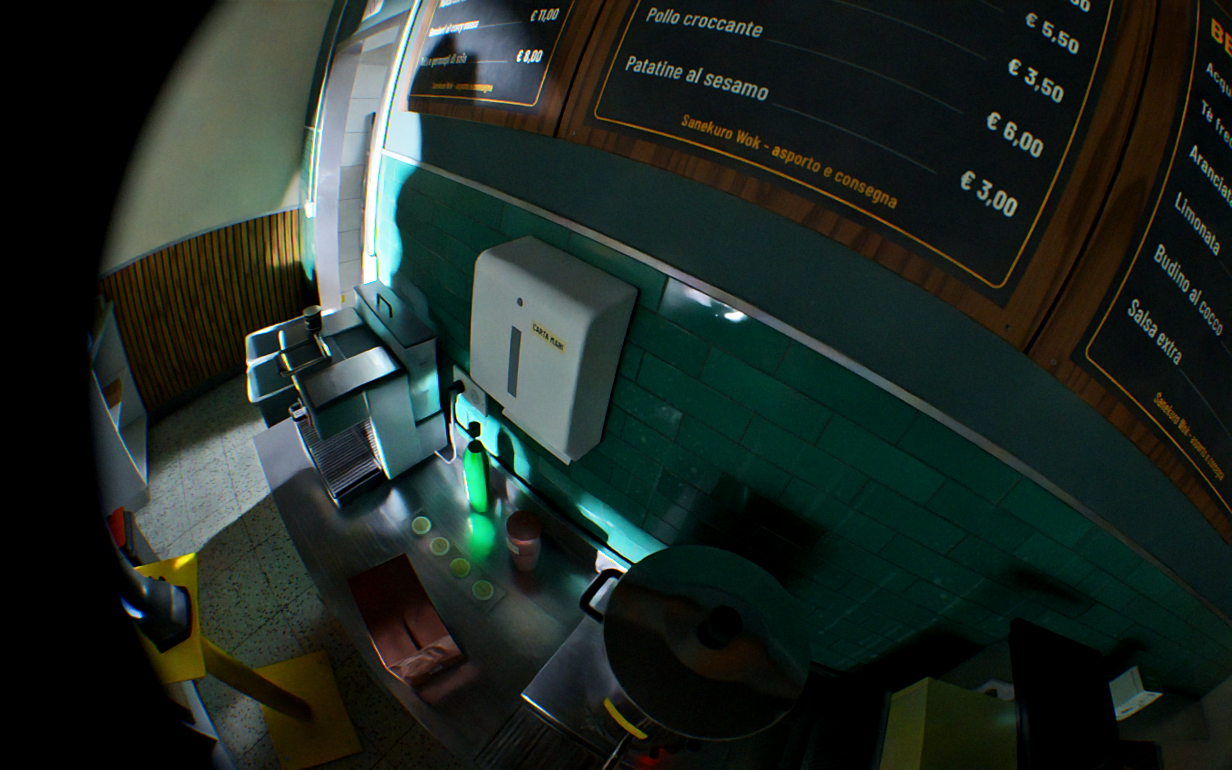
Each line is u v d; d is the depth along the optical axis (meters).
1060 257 0.317
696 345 0.563
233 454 0.895
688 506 0.694
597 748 0.472
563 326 0.490
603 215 0.542
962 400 0.453
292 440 0.637
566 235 0.575
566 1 0.380
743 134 0.399
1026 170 0.298
